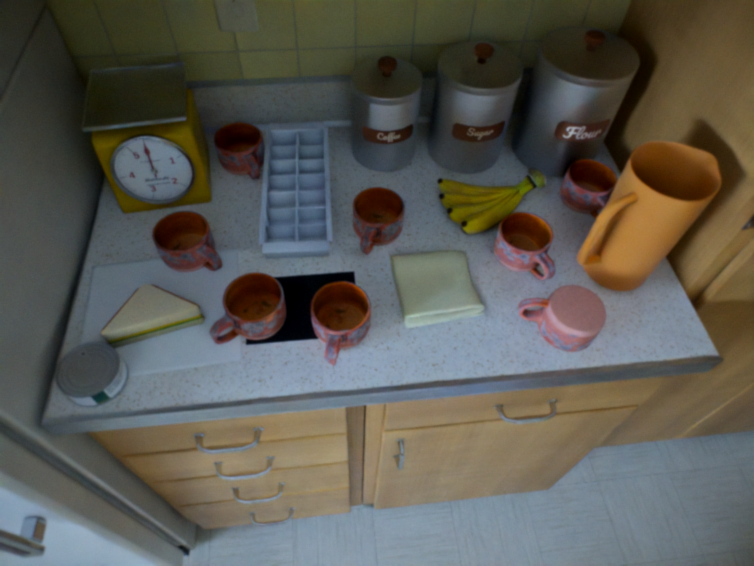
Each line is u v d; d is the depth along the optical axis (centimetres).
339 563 146.9
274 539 149.9
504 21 101.0
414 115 97.7
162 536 125.0
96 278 88.4
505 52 96.2
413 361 81.4
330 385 78.7
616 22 103.8
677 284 91.4
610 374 82.3
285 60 102.3
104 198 98.9
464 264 89.6
